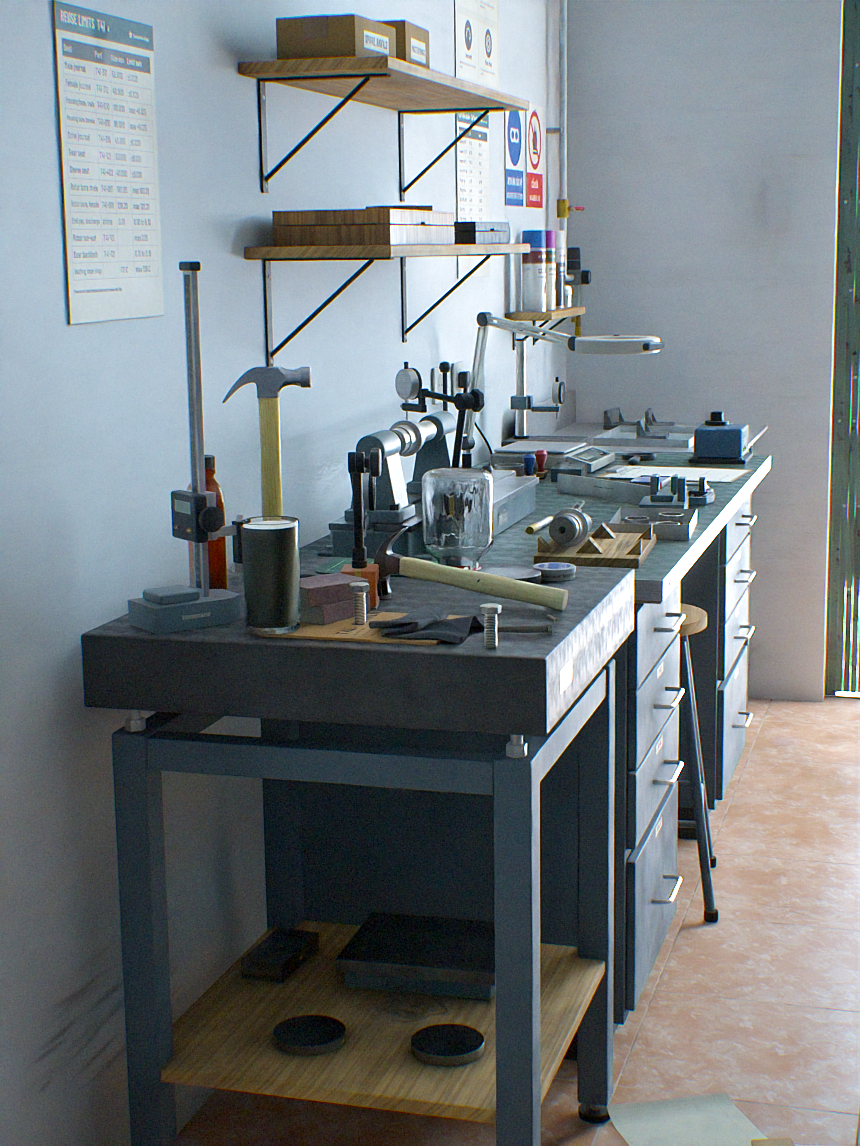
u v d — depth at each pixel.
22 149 2.256
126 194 2.534
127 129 2.529
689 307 5.350
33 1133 2.382
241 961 2.755
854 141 5.219
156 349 2.658
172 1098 2.499
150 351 2.639
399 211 2.999
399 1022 2.592
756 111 5.195
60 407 2.378
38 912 2.372
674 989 3.369
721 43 5.189
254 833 3.116
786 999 3.317
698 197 5.285
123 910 2.424
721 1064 3.059
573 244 5.415
